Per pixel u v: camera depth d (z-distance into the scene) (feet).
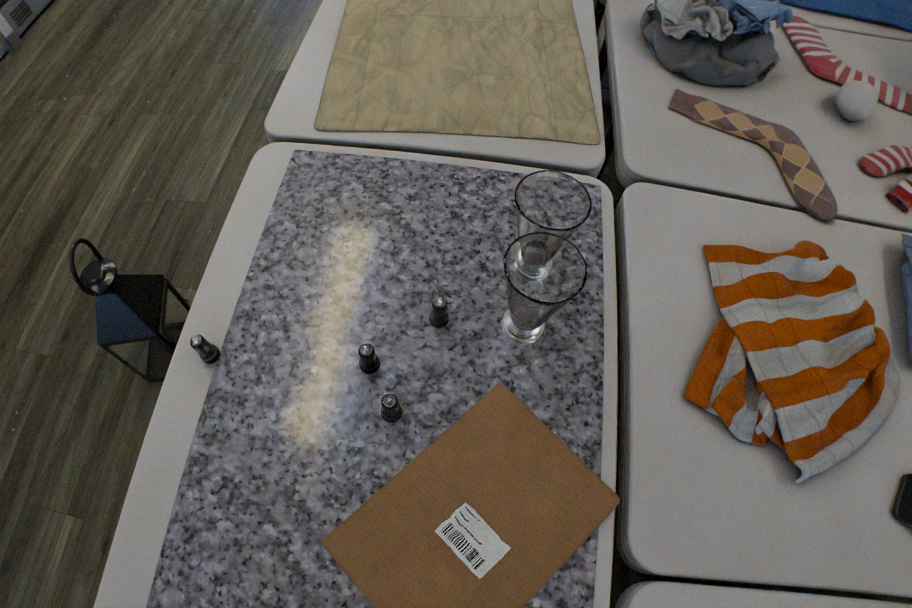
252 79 7.078
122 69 7.333
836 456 1.866
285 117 2.784
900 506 1.830
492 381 2.110
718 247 2.367
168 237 5.874
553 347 2.172
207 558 1.821
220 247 2.409
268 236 2.425
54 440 4.835
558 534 1.842
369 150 2.659
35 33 7.918
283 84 2.913
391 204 2.496
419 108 2.755
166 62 7.354
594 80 2.918
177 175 6.295
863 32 3.259
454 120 2.728
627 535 1.866
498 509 1.883
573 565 1.807
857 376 1.980
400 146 2.687
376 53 2.988
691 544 1.829
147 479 1.947
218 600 1.758
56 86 7.234
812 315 2.118
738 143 2.714
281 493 1.926
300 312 2.250
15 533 4.436
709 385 2.073
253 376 2.126
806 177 2.563
